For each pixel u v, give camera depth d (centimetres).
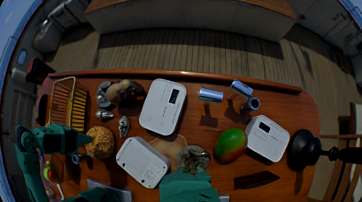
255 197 26.5
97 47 125.2
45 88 36.5
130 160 26.4
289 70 110.0
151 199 27.7
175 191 13.2
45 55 137.5
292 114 30.5
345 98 98.4
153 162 26.2
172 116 28.2
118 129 31.7
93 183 27.0
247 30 111.1
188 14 102.6
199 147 28.3
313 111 30.1
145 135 31.2
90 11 85.0
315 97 102.8
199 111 31.9
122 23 113.3
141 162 26.3
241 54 114.7
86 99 33.9
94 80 35.0
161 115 28.4
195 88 33.0
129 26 119.4
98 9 85.3
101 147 26.7
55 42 125.9
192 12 99.6
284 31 95.2
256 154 29.1
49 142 9.8
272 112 30.9
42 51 123.7
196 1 86.3
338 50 111.3
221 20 105.0
